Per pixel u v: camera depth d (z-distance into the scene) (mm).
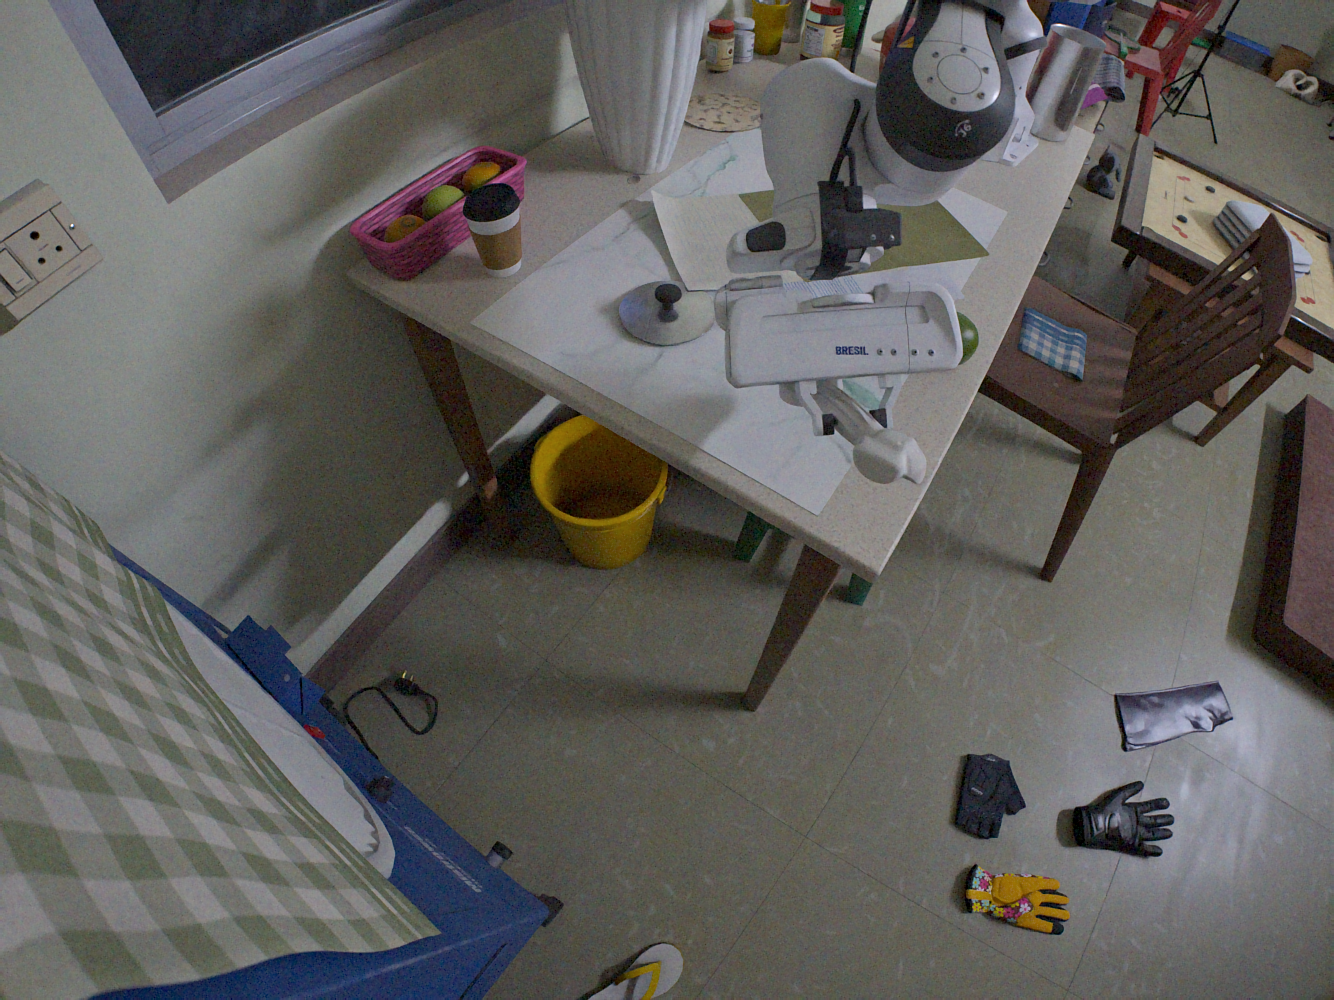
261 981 206
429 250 741
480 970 627
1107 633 1302
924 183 459
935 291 488
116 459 621
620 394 649
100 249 498
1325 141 3062
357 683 1233
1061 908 998
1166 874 1024
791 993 953
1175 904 992
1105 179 2226
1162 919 979
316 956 258
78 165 441
